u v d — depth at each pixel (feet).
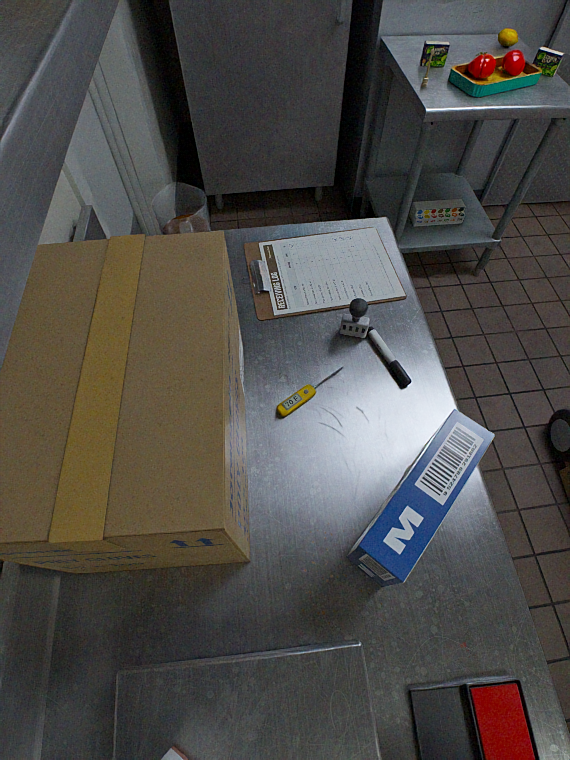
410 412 2.322
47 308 1.561
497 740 1.527
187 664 1.541
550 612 4.211
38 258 1.705
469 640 1.747
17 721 1.469
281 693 1.487
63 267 1.675
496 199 7.461
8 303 0.449
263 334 2.613
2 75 0.547
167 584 1.878
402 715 1.614
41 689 1.649
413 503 1.660
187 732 1.426
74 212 2.895
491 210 7.590
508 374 5.737
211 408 1.334
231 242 3.055
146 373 1.405
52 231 2.540
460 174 6.812
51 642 1.750
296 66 5.417
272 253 2.969
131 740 1.412
